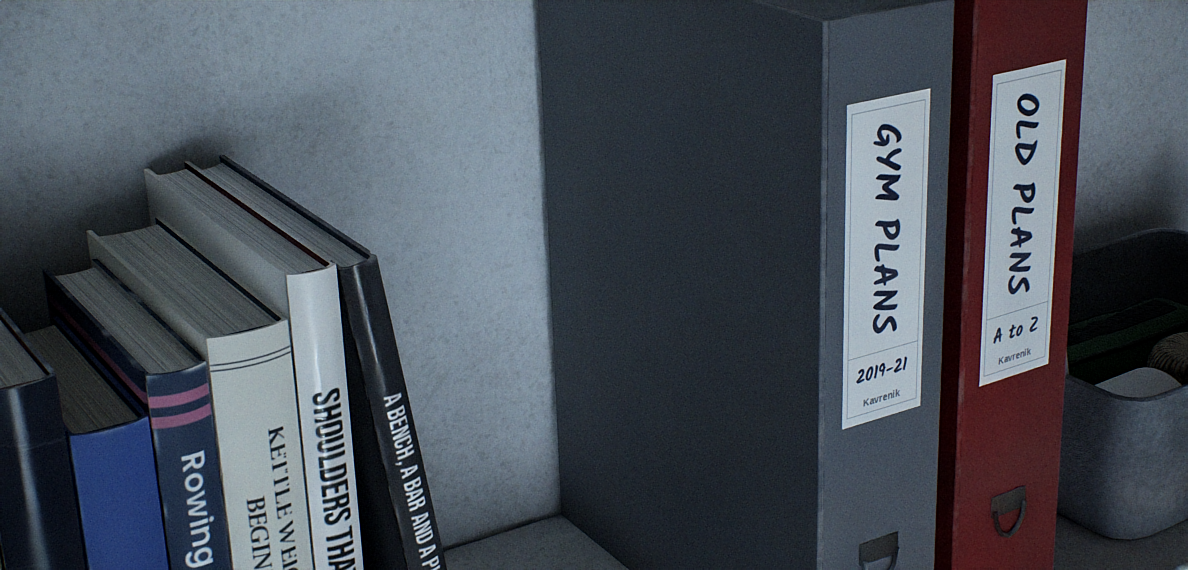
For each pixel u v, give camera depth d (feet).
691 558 3.262
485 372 3.537
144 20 2.980
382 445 2.689
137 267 2.802
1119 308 4.291
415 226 3.361
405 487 2.724
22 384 2.381
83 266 3.044
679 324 3.126
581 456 3.569
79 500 2.463
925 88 2.726
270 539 2.624
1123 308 4.193
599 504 3.543
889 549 2.970
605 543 3.555
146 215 3.077
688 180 3.002
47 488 2.421
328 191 3.246
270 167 3.173
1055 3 2.822
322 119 3.200
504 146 3.414
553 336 3.567
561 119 3.349
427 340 3.446
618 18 3.092
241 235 2.727
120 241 2.919
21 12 2.871
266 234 2.727
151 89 3.019
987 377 2.979
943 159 2.786
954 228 2.875
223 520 2.588
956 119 2.817
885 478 2.922
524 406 3.610
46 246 3.001
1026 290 2.971
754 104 2.786
